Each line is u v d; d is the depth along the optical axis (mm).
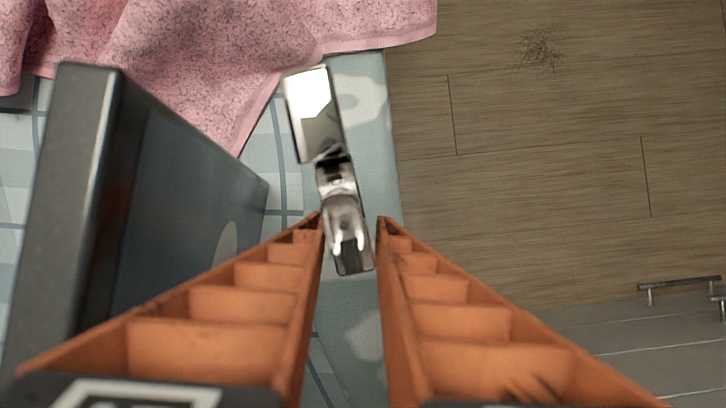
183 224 127
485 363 82
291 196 255
